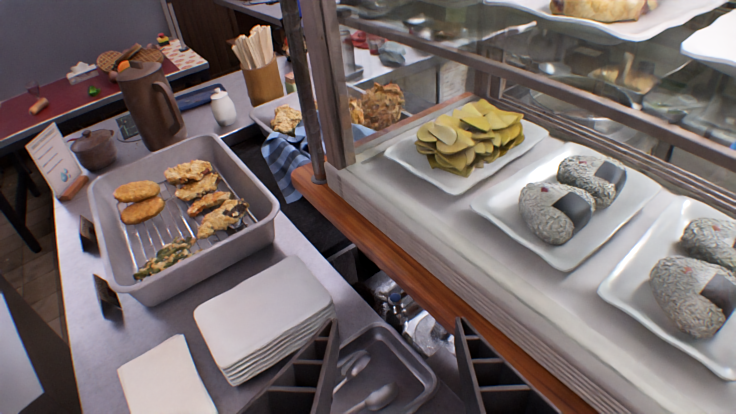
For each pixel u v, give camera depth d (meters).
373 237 0.470
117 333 0.601
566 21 0.242
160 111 0.973
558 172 0.442
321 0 0.384
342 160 0.502
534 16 0.265
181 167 0.841
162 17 2.694
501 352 0.346
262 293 0.576
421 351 0.720
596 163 0.424
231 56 3.909
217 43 3.762
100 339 0.593
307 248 0.719
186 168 0.831
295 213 0.858
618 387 0.271
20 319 0.906
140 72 0.915
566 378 0.310
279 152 0.935
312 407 0.121
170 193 0.840
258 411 0.126
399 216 0.434
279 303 0.560
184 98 1.286
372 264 1.113
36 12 2.200
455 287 0.392
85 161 0.963
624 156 0.477
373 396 0.471
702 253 0.331
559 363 0.309
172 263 0.662
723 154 0.180
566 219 0.365
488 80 0.604
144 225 0.764
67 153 0.911
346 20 0.396
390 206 0.448
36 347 0.870
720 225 0.338
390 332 0.554
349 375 0.522
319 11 0.389
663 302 0.307
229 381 0.502
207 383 0.530
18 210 2.170
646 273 0.341
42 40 2.297
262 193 0.728
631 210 0.393
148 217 0.765
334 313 0.570
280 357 0.533
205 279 0.679
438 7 0.353
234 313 0.552
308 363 0.143
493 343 0.354
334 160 0.503
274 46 2.511
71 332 0.605
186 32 3.538
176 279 0.624
